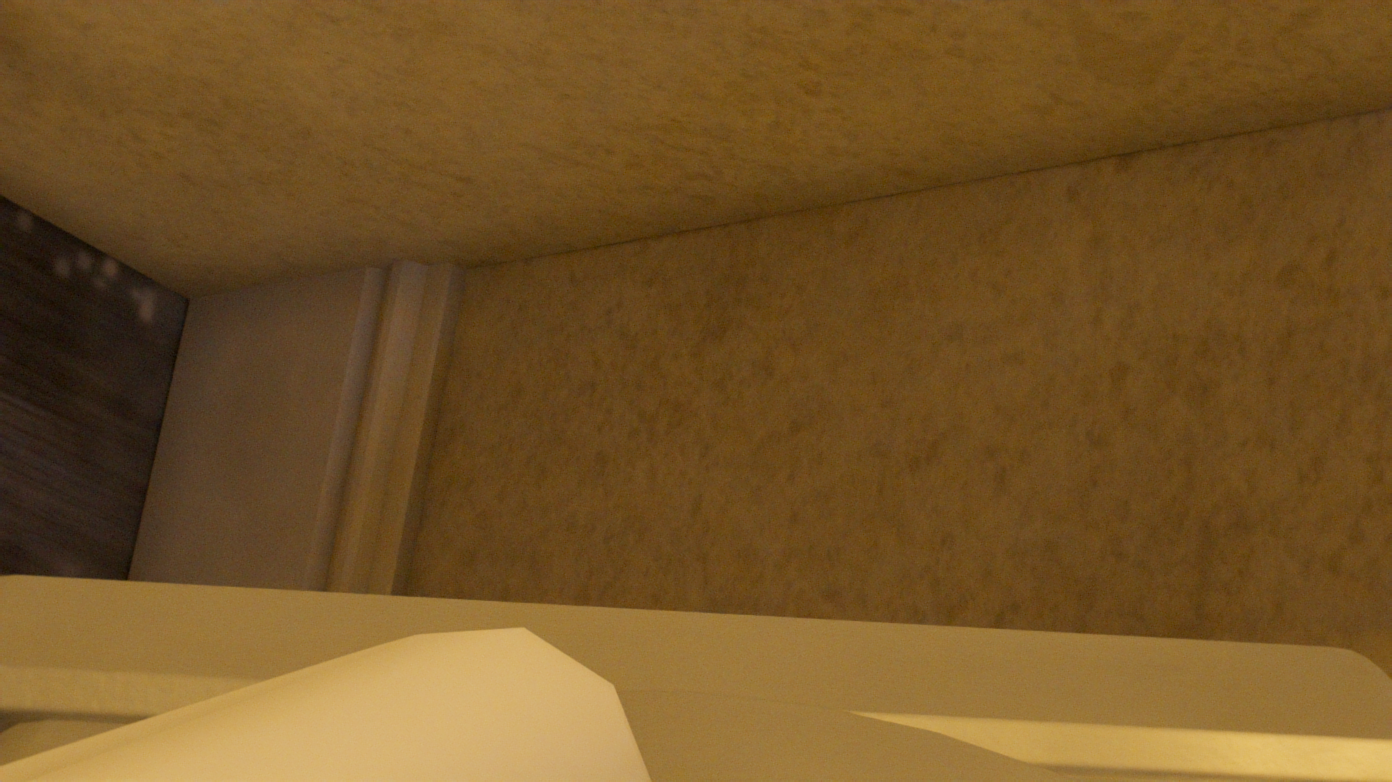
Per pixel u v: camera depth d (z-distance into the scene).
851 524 1.060
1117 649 0.194
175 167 1.172
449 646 0.061
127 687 0.174
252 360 1.258
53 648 0.179
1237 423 0.981
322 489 1.203
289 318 1.254
